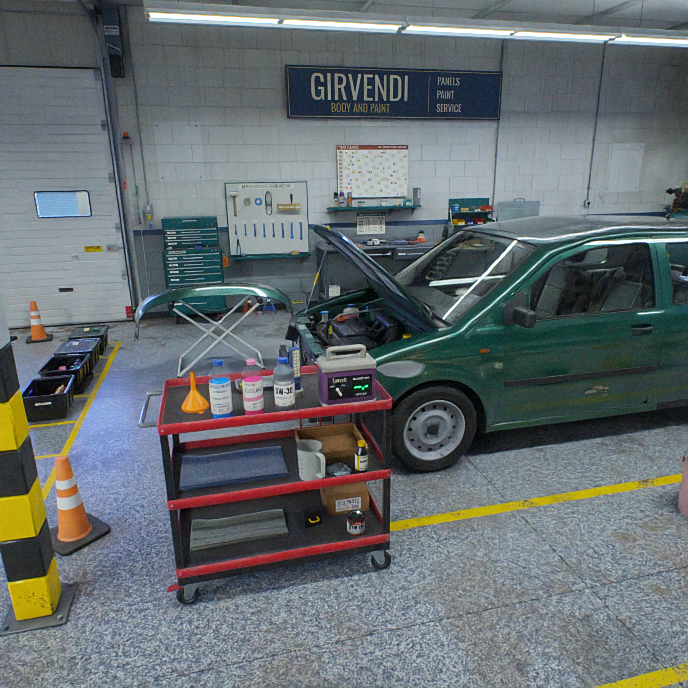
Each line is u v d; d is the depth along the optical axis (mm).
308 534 2571
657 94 8174
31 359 5722
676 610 2337
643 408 3750
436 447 3436
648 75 8051
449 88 7351
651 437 3857
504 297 3282
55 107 6319
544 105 7796
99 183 6655
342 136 7243
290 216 7355
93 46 6284
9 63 6138
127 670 2089
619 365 3530
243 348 5987
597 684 2005
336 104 7059
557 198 8266
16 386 2137
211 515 2726
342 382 2269
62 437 3983
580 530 2867
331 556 2476
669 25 7458
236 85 6761
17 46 6111
